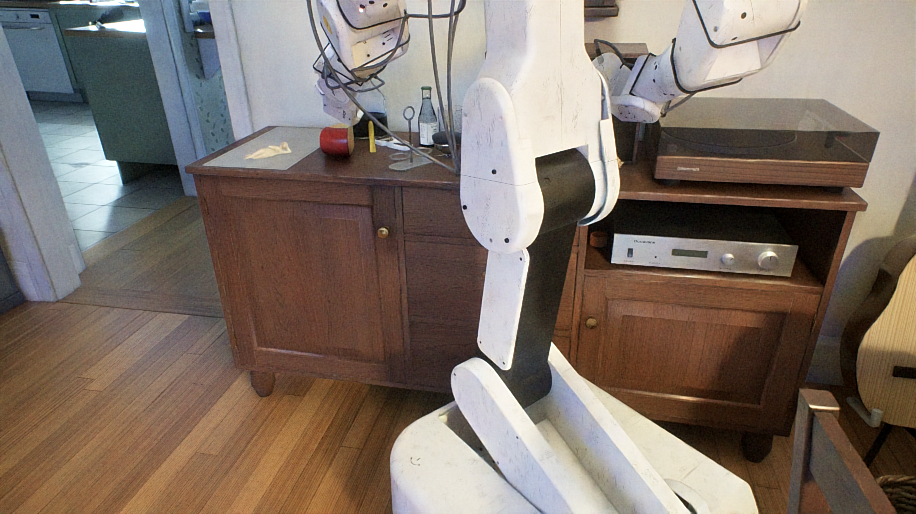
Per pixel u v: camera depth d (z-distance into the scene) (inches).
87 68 138.73
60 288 98.41
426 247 60.19
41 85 236.11
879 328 59.83
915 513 50.37
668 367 60.75
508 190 33.88
